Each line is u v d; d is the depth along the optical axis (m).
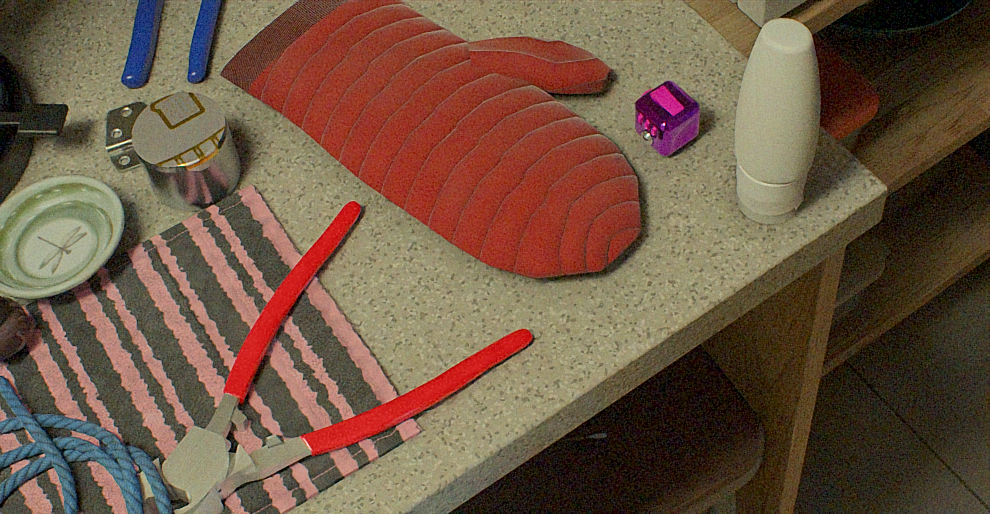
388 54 1.000
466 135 0.956
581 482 1.165
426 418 0.877
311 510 0.849
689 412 1.192
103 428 0.866
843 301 1.709
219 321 0.920
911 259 1.824
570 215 0.919
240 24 1.064
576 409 0.889
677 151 0.972
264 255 0.945
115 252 0.960
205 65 1.032
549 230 0.915
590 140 0.955
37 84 1.046
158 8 1.068
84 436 0.882
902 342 1.920
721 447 1.173
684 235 0.935
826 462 1.834
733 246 0.928
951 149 1.536
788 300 1.114
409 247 0.945
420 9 1.059
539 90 0.984
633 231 0.920
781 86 0.831
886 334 1.928
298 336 0.910
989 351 1.903
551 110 0.970
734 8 1.187
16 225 0.964
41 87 1.044
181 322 0.921
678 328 0.899
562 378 0.885
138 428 0.882
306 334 0.910
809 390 1.191
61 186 0.970
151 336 0.917
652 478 1.163
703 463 1.167
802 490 1.816
